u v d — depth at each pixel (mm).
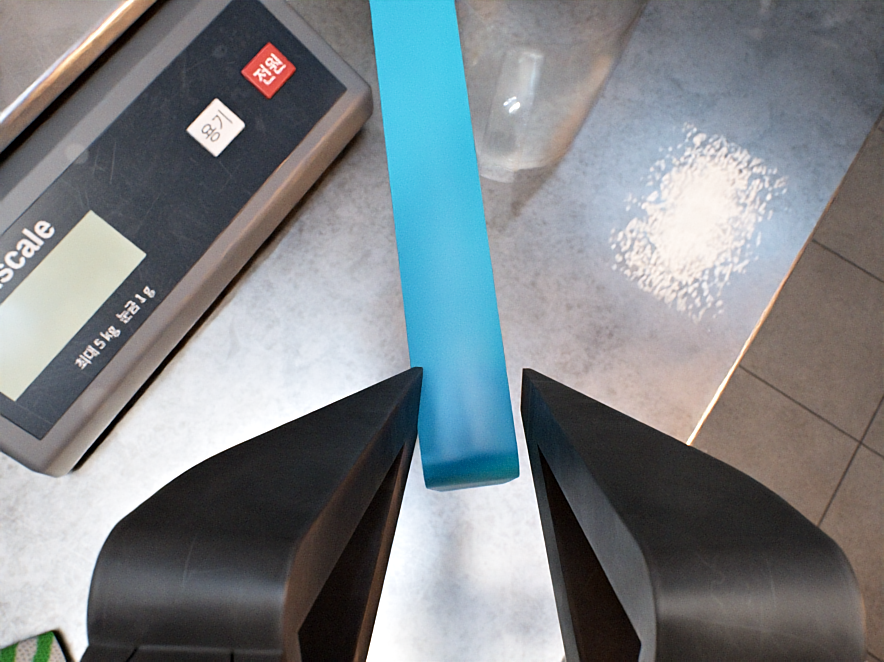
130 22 338
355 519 96
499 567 355
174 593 70
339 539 88
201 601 70
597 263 406
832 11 464
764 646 68
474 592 351
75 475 361
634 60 447
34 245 324
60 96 336
